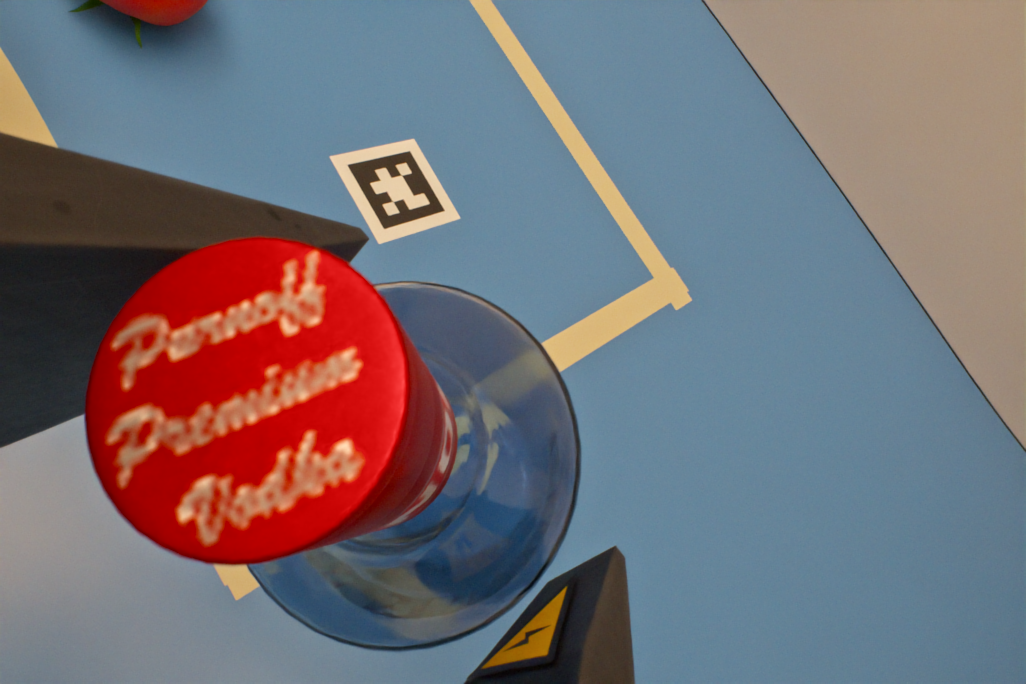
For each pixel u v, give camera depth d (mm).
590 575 62
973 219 471
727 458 355
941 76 453
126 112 276
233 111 301
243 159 293
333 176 312
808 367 419
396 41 368
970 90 445
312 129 317
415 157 339
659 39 498
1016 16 418
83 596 204
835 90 507
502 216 351
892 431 434
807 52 512
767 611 326
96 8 290
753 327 410
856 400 429
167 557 219
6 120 252
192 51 304
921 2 447
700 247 419
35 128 256
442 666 245
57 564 204
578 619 55
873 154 505
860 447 411
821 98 517
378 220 313
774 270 445
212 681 211
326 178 309
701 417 358
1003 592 418
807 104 527
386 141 335
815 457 388
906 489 416
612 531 303
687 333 381
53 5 281
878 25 469
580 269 362
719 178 460
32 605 198
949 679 365
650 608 296
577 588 62
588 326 347
